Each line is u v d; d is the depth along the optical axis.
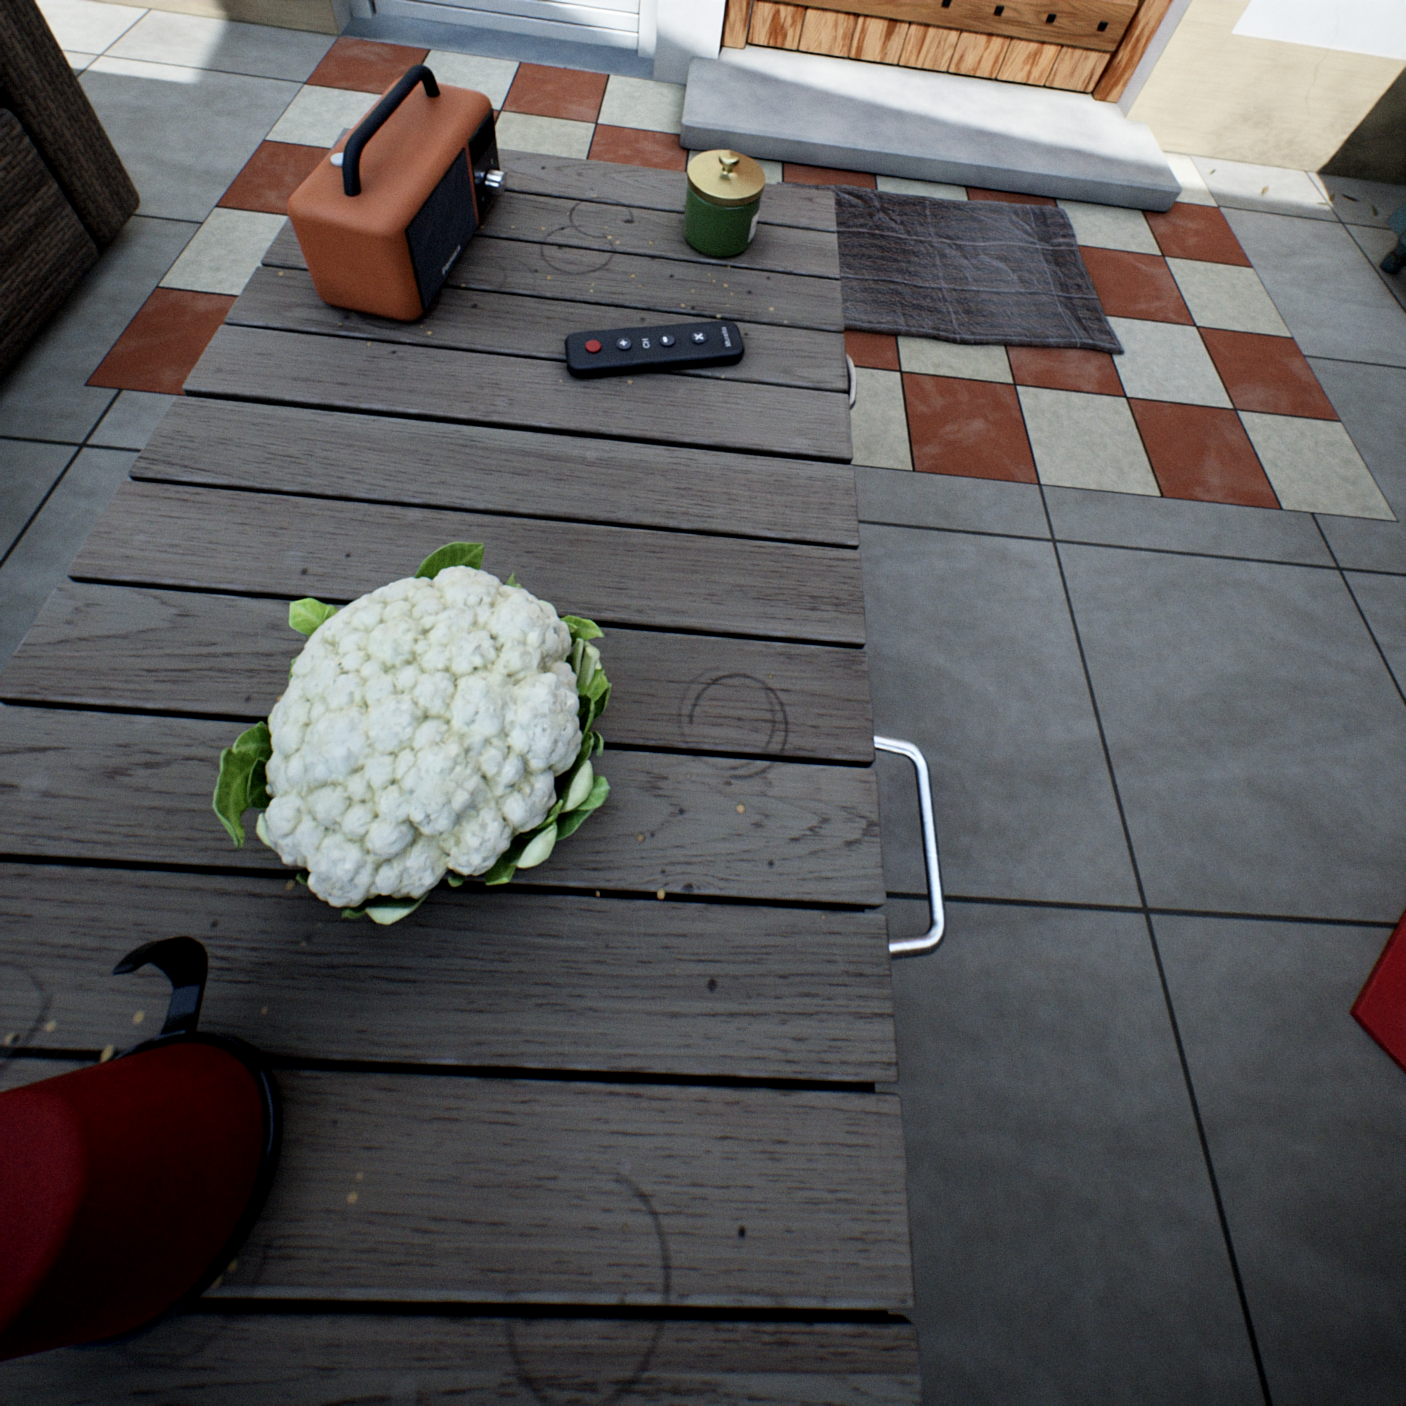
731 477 0.683
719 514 0.658
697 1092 0.429
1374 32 1.714
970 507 1.200
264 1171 0.365
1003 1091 0.770
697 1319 0.380
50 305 1.147
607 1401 0.359
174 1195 0.307
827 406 0.748
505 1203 0.394
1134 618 1.117
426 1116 0.409
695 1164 0.411
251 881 0.462
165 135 1.499
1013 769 0.964
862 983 0.469
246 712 0.518
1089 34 1.803
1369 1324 0.701
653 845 0.500
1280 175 1.947
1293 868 0.934
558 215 0.870
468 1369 0.359
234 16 1.765
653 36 1.856
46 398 1.112
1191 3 1.675
